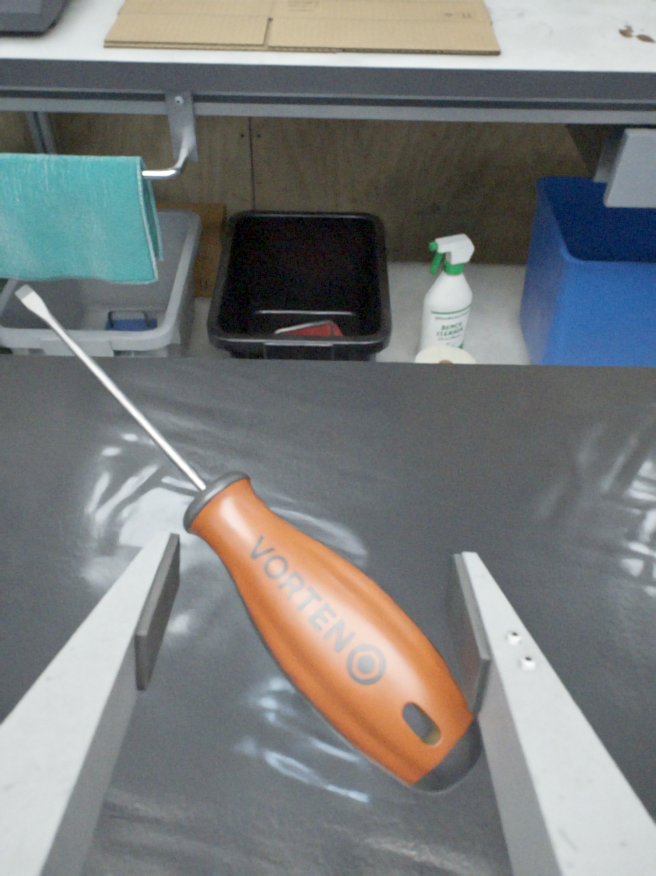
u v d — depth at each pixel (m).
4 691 0.471
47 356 0.698
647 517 0.576
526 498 0.588
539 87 0.801
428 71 0.790
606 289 1.219
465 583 0.149
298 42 0.812
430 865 0.406
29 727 0.105
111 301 1.552
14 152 1.646
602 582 0.534
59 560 0.540
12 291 1.234
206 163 1.658
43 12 0.801
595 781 0.105
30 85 0.806
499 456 0.619
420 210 1.735
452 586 0.157
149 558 0.147
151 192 0.885
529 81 0.796
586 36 0.860
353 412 0.652
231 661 0.487
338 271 1.500
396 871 0.404
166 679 0.478
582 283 1.210
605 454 0.622
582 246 1.464
